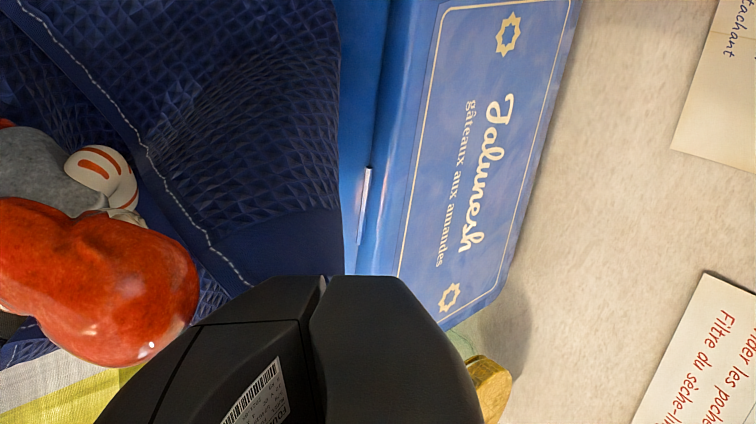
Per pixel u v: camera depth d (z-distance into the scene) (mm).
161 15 233
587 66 372
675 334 368
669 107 345
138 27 230
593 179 386
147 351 154
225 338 121
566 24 332
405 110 266
